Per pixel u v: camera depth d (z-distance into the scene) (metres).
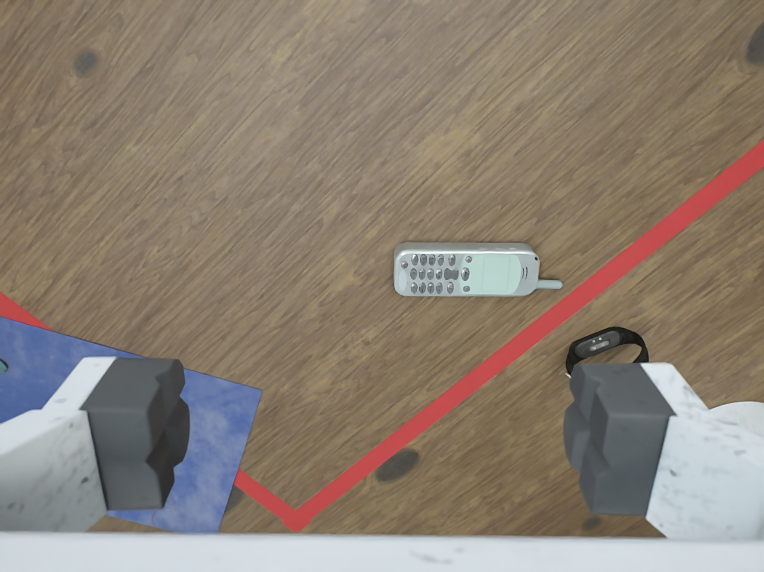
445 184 0.591
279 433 0.705
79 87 0.557
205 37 0.540
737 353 0.663
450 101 0.561
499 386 0.680
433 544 0.057
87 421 0.090
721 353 0.663
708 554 0.056
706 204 0.598
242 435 0.704
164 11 0.532
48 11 0.532
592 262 0.622
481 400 0.687
